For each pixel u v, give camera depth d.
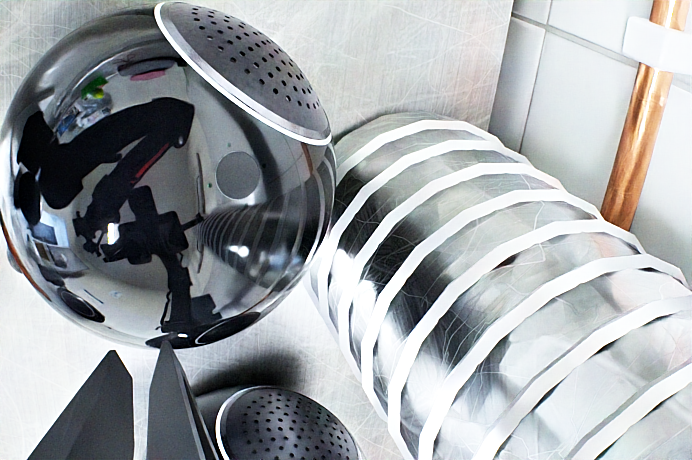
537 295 0.176
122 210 0.165
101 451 0.127
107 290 0.175
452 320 0.191
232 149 0.173
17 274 0.261
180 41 0.177
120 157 0.164
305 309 0.320
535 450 0.151
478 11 0.283
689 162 0.272
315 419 0.288
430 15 0.276
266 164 0.179
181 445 0.114
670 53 0.238
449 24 0.281
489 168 0.235
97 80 0.169
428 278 0.206
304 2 0.256
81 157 0.164
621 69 0.307
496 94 0.406
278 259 0.191
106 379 0.135
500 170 0.236
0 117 0.232
